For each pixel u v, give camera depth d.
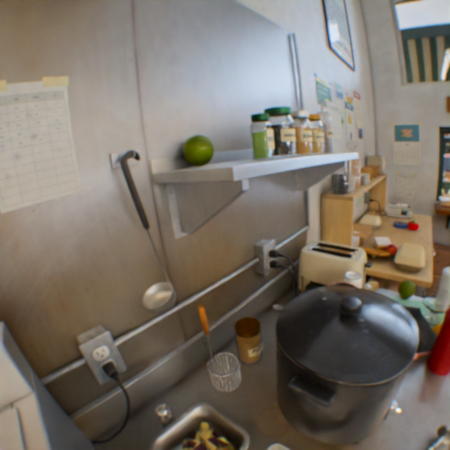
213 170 0.364
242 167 0.351
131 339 0.503
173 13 0.440
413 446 0.327
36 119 0.303
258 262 0.809
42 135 0.317
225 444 0.392
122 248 0.468
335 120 1.240
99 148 0.400
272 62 0.743
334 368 0.326
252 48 0.658
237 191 0.413
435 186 1.873
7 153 0.280
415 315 0.639
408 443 0.337
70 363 0.387
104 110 0.391
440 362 0.461
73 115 0.350
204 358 0.678
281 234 0.925
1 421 0.161
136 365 0.518
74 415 0.391
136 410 0.508
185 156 0.513
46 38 0.274
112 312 0.463
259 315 0.868
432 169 1.849
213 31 0.536
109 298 0.456
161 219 0.530
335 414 0.336
